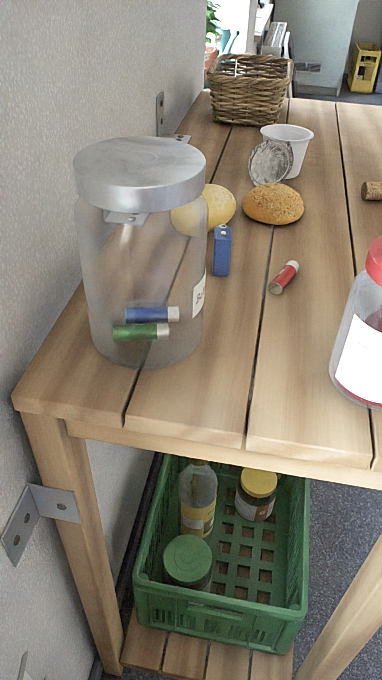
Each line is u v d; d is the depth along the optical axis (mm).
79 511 511
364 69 3880
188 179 319
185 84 963
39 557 552
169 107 859
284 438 365
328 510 1194
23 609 526
